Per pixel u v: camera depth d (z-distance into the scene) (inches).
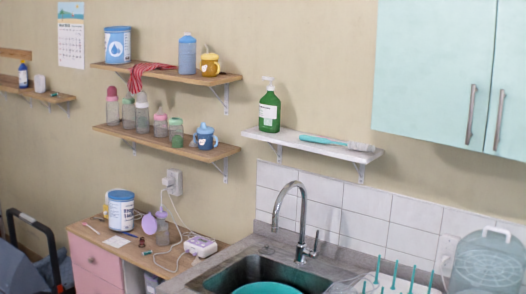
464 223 73.19
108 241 97.96
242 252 88.00
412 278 75.49
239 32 88.04
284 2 81.99
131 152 109.89
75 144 121.01
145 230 95.07
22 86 124.27
